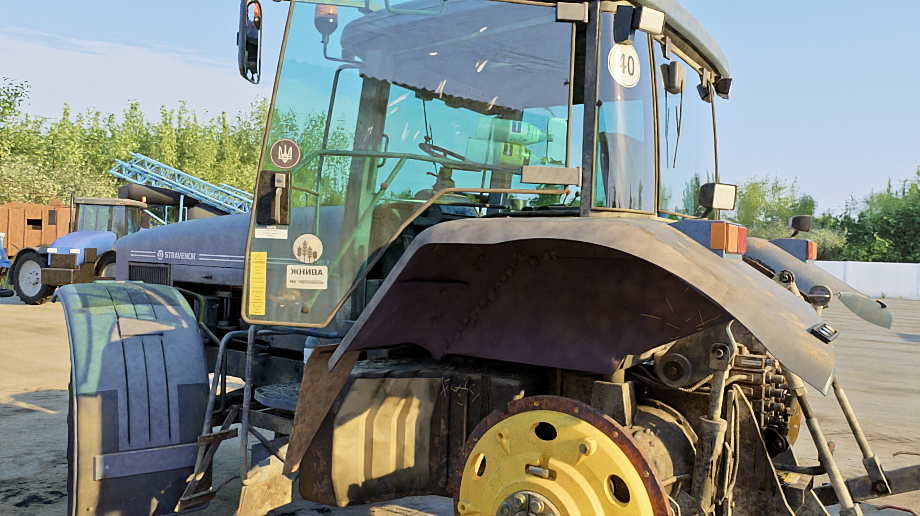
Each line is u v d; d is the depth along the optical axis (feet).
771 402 10.435
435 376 11.633
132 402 11.984
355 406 11.528
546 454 8.081
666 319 9.709
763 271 12.657
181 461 12.272
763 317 6.907
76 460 11.497
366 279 13.747
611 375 10.368
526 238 8.162
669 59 10.828
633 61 9.794
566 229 8.005
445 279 10.986
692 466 10.164
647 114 10.211
